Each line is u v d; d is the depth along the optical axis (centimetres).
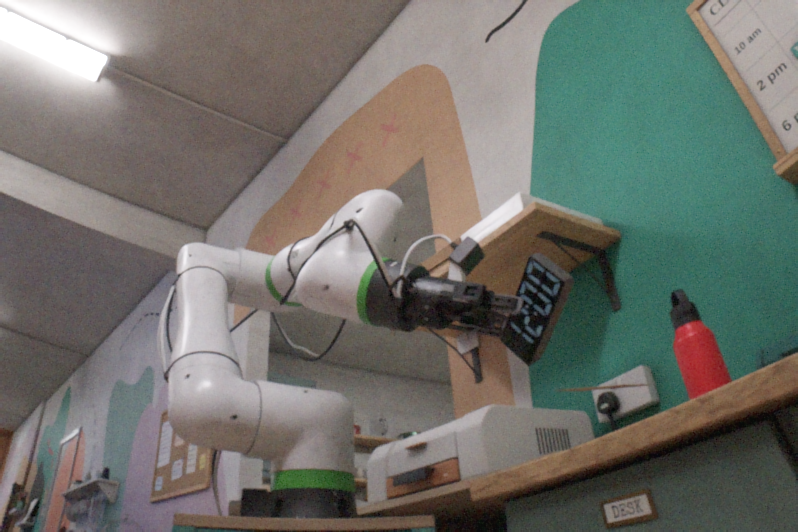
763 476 42.7
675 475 48.5
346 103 315.2
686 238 121.3
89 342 571.1
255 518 63.4
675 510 46.9
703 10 143.8
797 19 116.8
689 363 80.9
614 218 142.9
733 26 133.1
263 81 334.2
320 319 385.2
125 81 335.1
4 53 323.8
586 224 133.9
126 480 344.0
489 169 196.2
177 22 310.0
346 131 301.1
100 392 496.0
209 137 362.1
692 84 139.3
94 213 383.6
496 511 113.8
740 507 43.0
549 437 106.0
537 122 186.0
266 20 309.2
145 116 351.9
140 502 308.0
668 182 133.2
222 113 349.2
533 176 176.7
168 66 328.0
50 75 333.3
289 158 349.1
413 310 78.8
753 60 124.1
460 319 78.2
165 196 399.4
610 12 177.5
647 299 122.4
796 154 98.8
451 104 232.7
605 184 150.9
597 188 152.7
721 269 109.6
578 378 126.9
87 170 384.8
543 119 184.2
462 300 73.1
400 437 401.9
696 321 85.9
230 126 356.0
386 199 98.5
